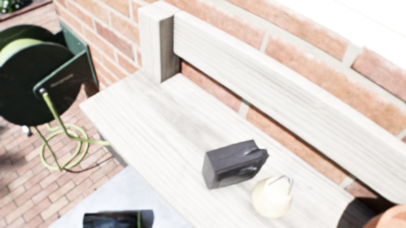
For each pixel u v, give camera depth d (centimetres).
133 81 46.6
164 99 44.2
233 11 33.5
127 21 54.5
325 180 36.0
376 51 24.1
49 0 309.3
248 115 43.2
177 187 33.3
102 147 168.6
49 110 85.0
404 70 21.9
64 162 156.1
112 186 64.8
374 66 23.5
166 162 35.8
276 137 41.2
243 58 33.4
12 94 69.1
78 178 150.0
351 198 34.0
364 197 33.4
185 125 40.8
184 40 40.0
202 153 37.5
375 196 31.8
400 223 23.1
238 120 42.7
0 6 271.6
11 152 154.3
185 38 39.6
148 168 34.8
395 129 25.0
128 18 53.7
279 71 30.5
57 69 77.5
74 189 144.5
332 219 31.6
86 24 73.2
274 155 38.4
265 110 35.8
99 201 61.3
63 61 78.9
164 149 37.3
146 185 66.4
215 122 41.9
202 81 47.1
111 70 77.4
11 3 276.9
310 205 33.0
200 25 36.1
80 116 184.4
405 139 24.7
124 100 43.1
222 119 42.5
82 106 41.1
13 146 157.7
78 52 90.1
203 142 38.9
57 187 143.4
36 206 132.3
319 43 27.1
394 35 28.0
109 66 76.8
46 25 271.1
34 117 80.8
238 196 33.3
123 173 68.0
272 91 33.0
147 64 45.8
